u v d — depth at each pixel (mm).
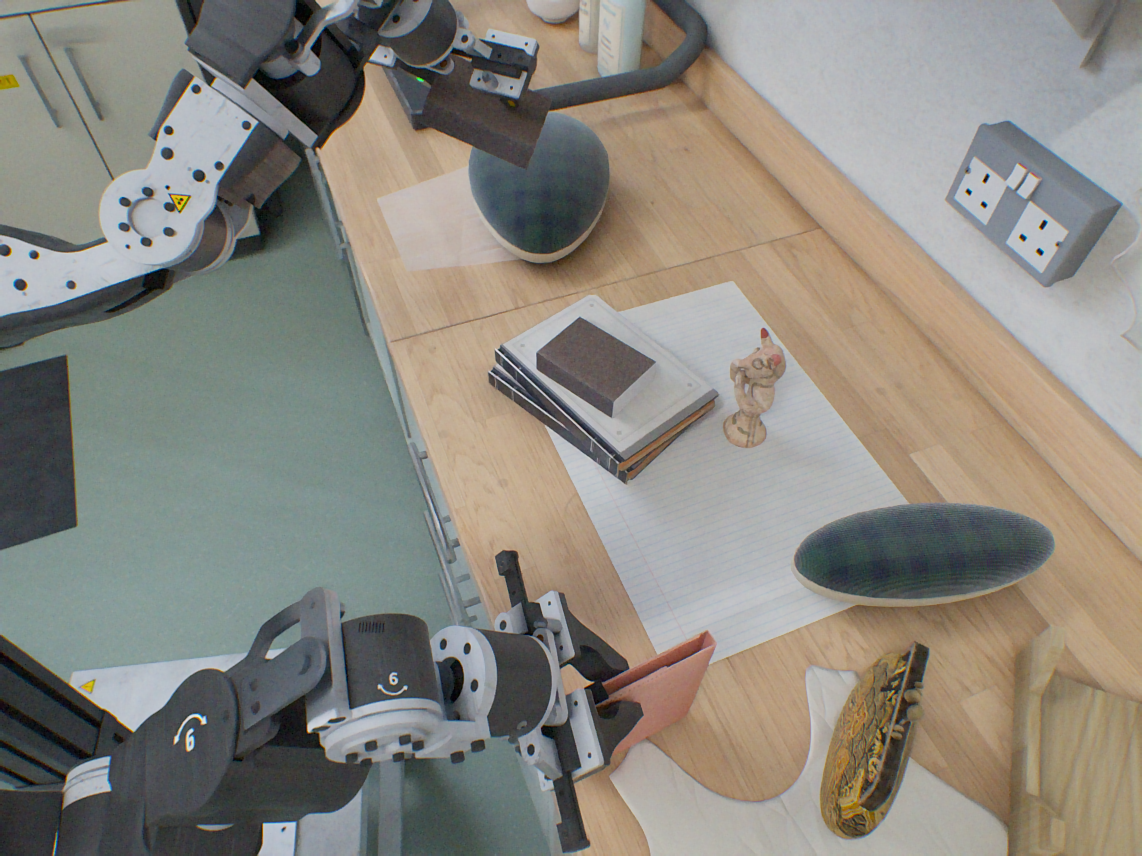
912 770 610
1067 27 668
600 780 604
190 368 2069
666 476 779
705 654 521
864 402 843
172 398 2005
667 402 784
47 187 1966
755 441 799
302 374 2061
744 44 1105
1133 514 719
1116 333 707
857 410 836
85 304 490
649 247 998
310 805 406
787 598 699
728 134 1160
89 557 1722
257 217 2465
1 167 1892
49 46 1745
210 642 1606
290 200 2521
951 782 606
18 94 1792
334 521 1787
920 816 590
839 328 912
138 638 1609
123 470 1866
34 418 1948
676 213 1042
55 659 1580
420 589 1685
